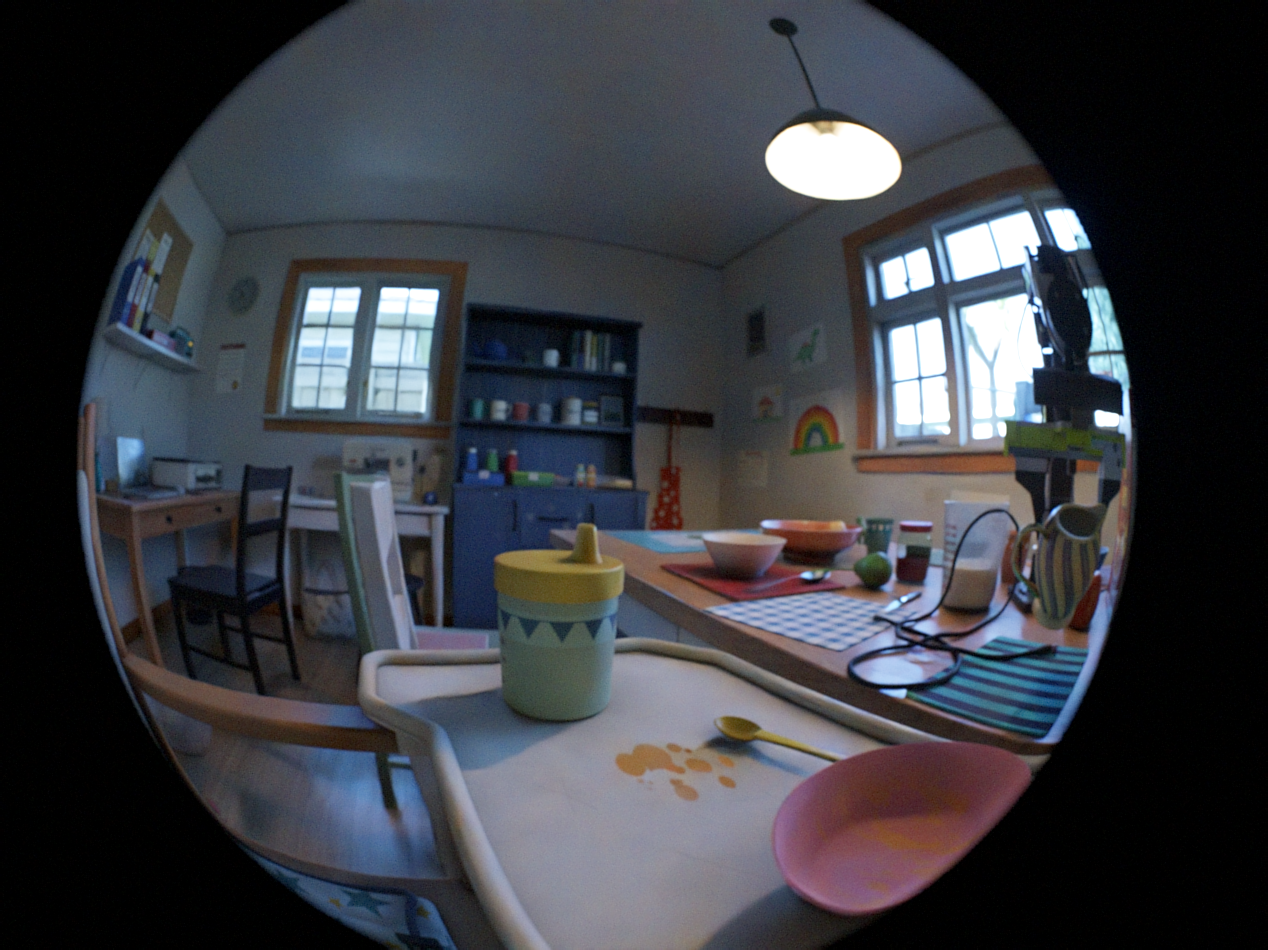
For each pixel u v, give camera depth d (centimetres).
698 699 29.3
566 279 287.6
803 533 93.8
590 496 249.9
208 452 214.8
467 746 21.6
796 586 72.2
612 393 286.9
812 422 234.6
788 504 250.6
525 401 277.1
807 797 12.5
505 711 26.4
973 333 584.9
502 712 26.2
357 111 139.0
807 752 19.5
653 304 305.7
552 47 119.4
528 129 174.7
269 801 72.9
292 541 234.5
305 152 157.8
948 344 150.8
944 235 149.1
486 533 233.9
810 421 236.1
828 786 13.1
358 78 115.4
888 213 172.5
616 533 146.0
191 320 191.9
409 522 214.4
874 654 40.6
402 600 73.2
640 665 35.7
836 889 8.4
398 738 23.8
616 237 287.8
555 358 270.8
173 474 159.9
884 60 89.2
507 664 26.7
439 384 262.3
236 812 56.2
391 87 128.8
